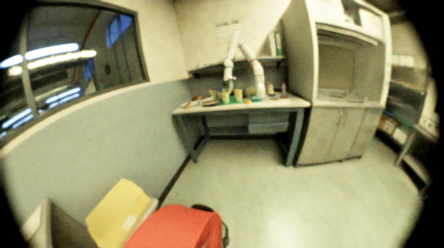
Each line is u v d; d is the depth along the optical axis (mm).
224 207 887
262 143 1700
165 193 1048
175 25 1181
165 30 1016
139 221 409
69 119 288
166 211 358
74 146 312
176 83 1359
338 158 833
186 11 1089
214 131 1954
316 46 507
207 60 1431
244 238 585
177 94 1391
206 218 337
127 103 711
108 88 549
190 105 1245
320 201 627
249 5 887
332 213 468
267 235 560
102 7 271
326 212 509
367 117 509
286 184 946
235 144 1823
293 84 1077
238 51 1264
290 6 558
